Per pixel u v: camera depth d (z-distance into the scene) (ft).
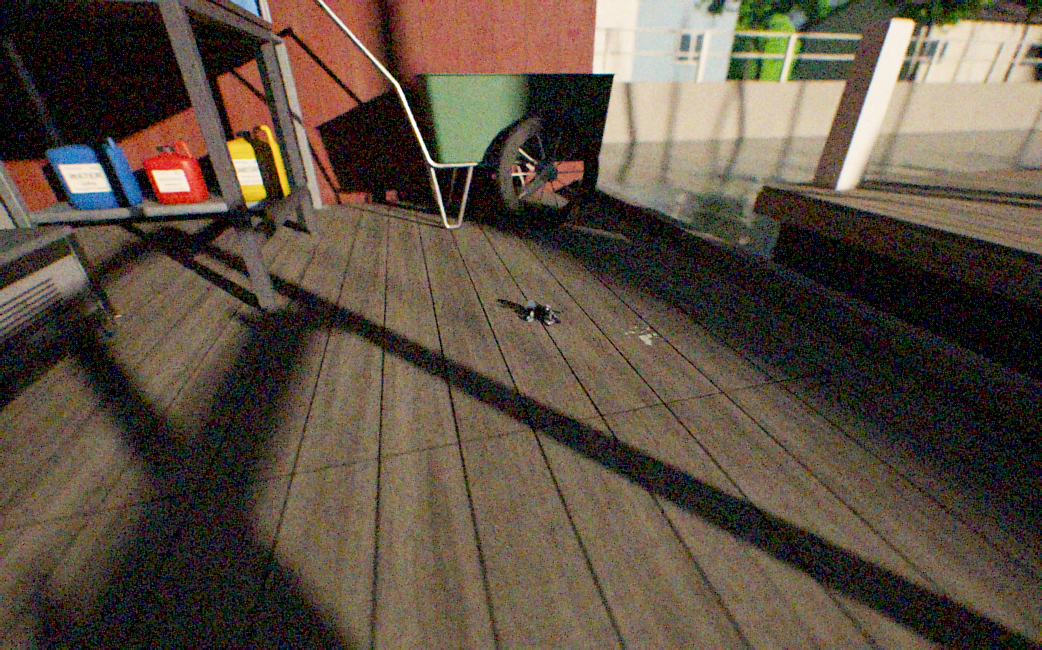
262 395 3.083
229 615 1.787
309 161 7.650
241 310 4.286
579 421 2.830
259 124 7.396
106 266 5.385
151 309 4.312
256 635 1.721
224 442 2.670
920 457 2.543
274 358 3.511
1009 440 2.664
